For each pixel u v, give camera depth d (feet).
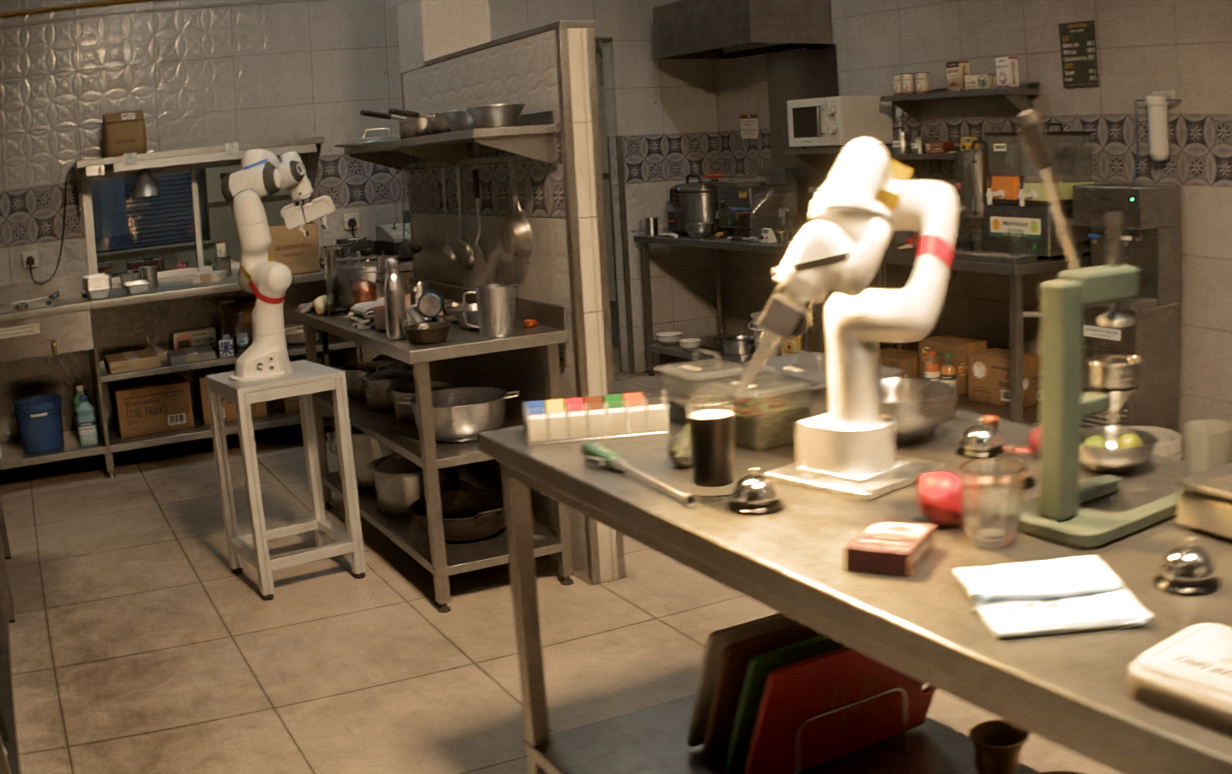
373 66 21.989
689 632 11.711
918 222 6.082
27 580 13.821
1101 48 16.439
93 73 19.498
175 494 17.741
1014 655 3.902
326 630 12.161
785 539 5.305
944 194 6.028
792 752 7.238
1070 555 4.803
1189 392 15.982
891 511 5.597
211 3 20.338
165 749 9.467
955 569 4.624
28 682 10.742
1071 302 4.843
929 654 4.153
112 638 11.962
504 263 14.136
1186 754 3.142
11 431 19.575
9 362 19.417
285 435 21.497
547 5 23.475
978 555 4.908
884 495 5.858
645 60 24.676
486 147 14.170
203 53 20.420
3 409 19.457
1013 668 3.803
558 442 7.351
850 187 5.834
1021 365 16.128
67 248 19.736
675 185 24.207
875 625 4.411
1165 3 15.229
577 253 12.554
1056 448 4.965
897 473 6.095
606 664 11.065
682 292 25.835
